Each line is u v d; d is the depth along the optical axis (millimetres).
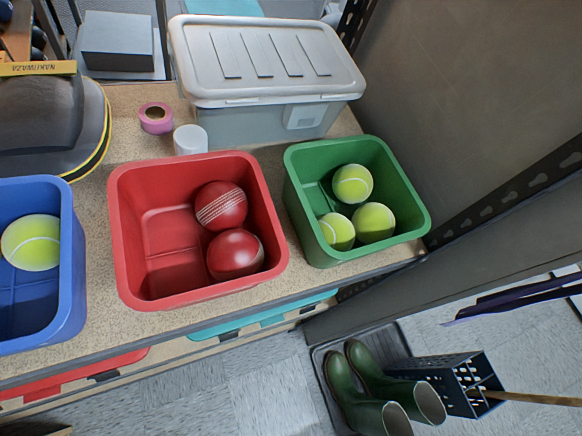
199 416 1076
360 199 469
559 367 1510
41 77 408
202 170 391
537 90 339
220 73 407
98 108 427
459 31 411
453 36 420
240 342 1104
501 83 374
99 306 355
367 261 469
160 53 1594
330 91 439
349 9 542
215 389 1127
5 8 1083
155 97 526
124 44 1423
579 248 330
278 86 422
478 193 432
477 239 447
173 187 399
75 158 391
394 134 568
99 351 335
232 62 421
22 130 372
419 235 396
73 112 403
